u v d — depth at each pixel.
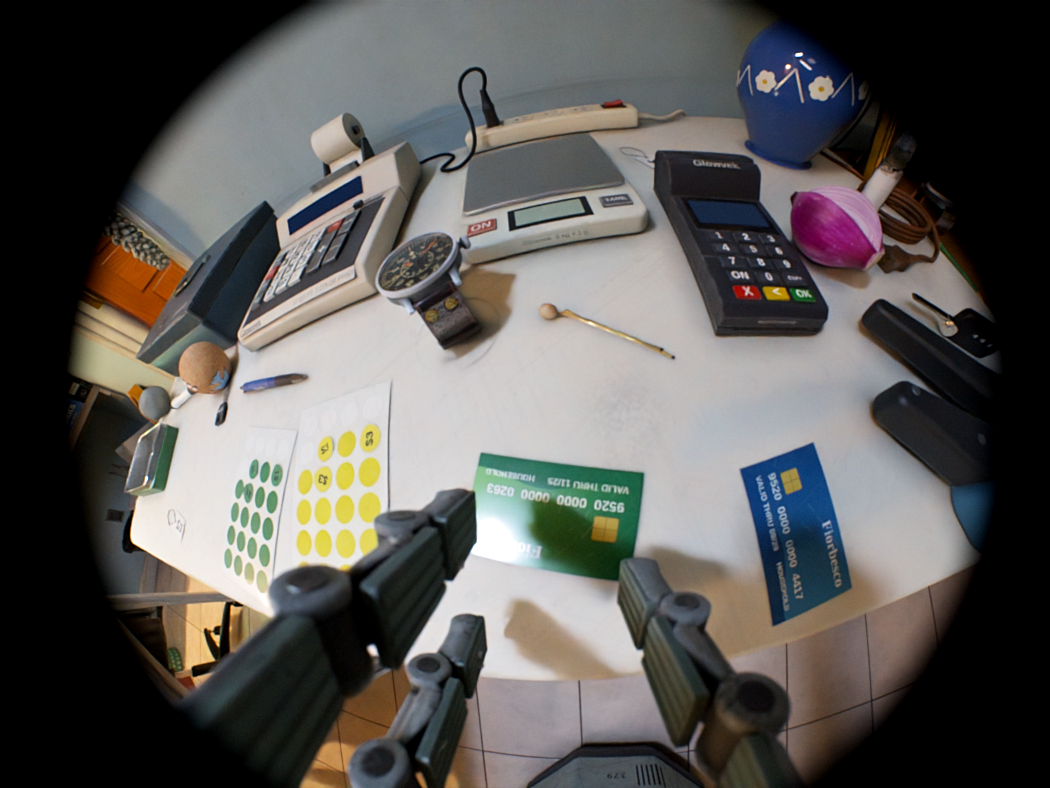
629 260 0.198
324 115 0.281
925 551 0.084
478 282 0.218
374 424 0.188
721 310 0.145
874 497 0.106
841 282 0.157
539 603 0.132
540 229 0.199
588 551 0.136
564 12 0.201
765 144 0.215
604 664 0.113
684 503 0.136
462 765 0.570
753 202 0.169
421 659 0.075
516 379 0.179
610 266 0.199
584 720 0.594
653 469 0.145
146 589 1.022
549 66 0.272
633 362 0.169
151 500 0.247
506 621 0.131
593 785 0.381
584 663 0.115
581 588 0.131
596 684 0.637
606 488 0.146
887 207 0.176
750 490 0.129
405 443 0.179
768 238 0.152
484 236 0.208
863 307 0.146
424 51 0.234
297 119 0.271
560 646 0.121
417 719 0.053
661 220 0.210
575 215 0.198
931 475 0.097
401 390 0.195
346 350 0.225
